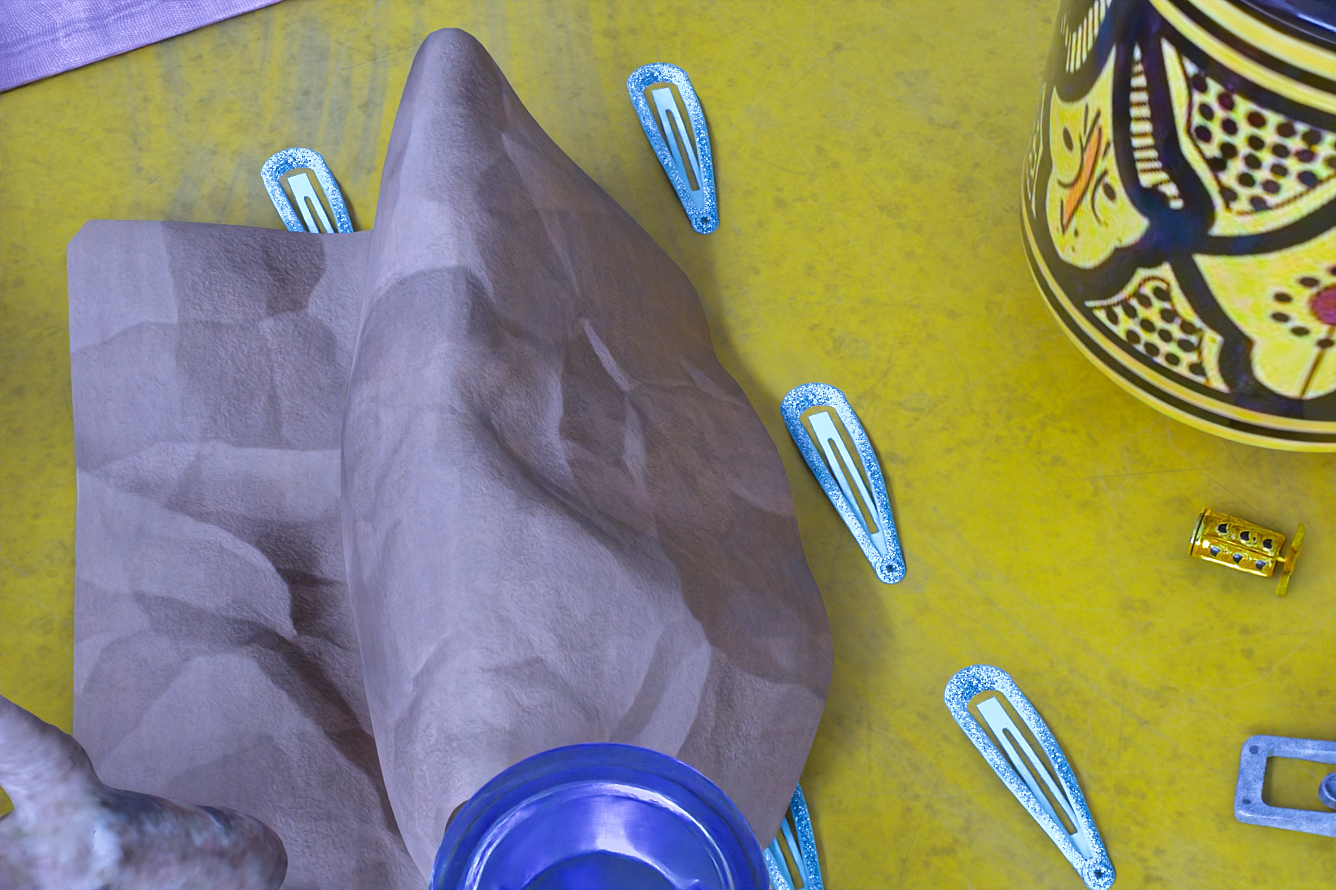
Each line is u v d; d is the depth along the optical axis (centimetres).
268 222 51.8
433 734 39.1
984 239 51.8
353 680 45.4
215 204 52.0
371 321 44.4
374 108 53.5
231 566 46.0
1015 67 54.4
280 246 50.3
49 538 47.4
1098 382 49.8
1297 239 42.0
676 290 48.8
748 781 42.8
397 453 41.9
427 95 45.2
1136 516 48.1
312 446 48.5
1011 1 55.5
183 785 43.3
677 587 41.9
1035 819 44.2
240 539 46.5
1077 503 48.2
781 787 43.4
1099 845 44.0
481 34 54.8
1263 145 40.7
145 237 49.3
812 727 43.7
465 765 38.2
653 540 42.6
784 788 43.5
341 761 44.1
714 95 53.9
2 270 51.0
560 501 41.6
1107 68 42.9
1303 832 44.4
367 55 54.4
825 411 49.3
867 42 54.8
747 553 44.3
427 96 45.2
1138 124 42.7
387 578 41.5
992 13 55.3
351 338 49.8
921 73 54.3
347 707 44.9
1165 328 45.6
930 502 48.2
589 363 44.9
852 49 54.7
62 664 45.9
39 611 46.5
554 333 44.4
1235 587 47.2
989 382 49.8
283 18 54.9
